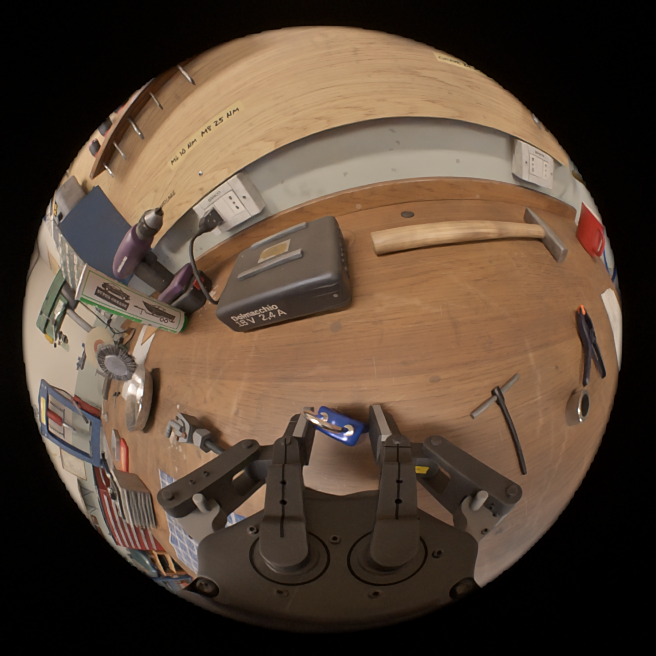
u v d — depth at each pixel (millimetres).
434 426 107
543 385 72
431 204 227
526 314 105
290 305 173
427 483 60
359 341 164
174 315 269
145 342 402
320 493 51
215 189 242
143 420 203
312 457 128
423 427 110
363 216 263
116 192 143
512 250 137
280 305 173
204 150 158
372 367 148
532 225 111
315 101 113
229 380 198
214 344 241
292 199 281
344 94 100
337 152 202
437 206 220
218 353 228
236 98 90
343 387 149
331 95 103
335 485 110
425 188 216
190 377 230
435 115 96
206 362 230
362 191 244
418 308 157
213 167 190
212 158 175
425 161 186
